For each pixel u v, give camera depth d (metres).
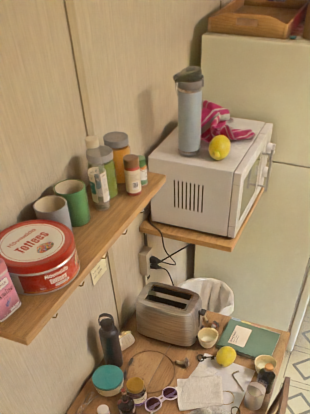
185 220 1.604
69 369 1.466
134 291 1.819
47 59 0.937
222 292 2.315
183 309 1.584
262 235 2.081
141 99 1.387
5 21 0.805
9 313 0.880
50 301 0.910
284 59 1.507
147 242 1.786
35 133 0.970
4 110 0.866
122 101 1.281
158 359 1.676
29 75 0.901
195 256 2.343
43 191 1.057
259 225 2.046
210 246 1.602
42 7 0.880
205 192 1.483
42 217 0.975
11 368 1.148
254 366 1.648
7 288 0.849
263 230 2.058
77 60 1.024
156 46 1.378
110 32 1.124
